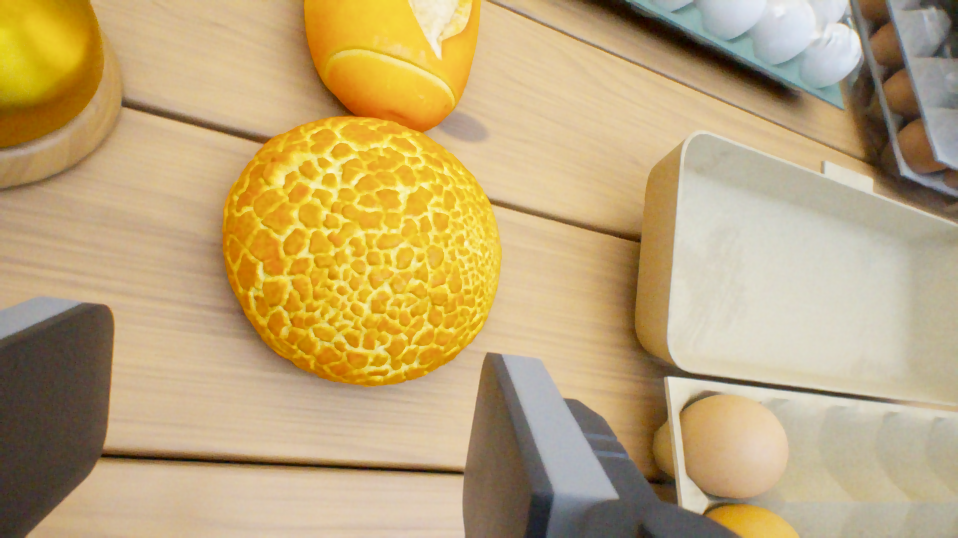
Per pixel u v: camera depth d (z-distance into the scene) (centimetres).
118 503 19.7
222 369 22.5
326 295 20.7
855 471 34.2
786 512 30.6
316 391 23.9
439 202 22.7
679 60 43.1
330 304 20.8
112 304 21.5
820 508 30.3
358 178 21.8
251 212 21.5
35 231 21.1
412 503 24.2
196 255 23.4
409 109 26.0
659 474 30.5
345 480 23.3
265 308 21.2
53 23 19.3
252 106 26.4
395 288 21.3
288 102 27.3
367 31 24.7
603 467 6.1
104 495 19.6
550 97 35.5
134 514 19.8
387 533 23.4
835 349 39.2
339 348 21.4
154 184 23.5
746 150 31.9
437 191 22.9
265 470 22.2
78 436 7.4
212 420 21.8
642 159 37.6
